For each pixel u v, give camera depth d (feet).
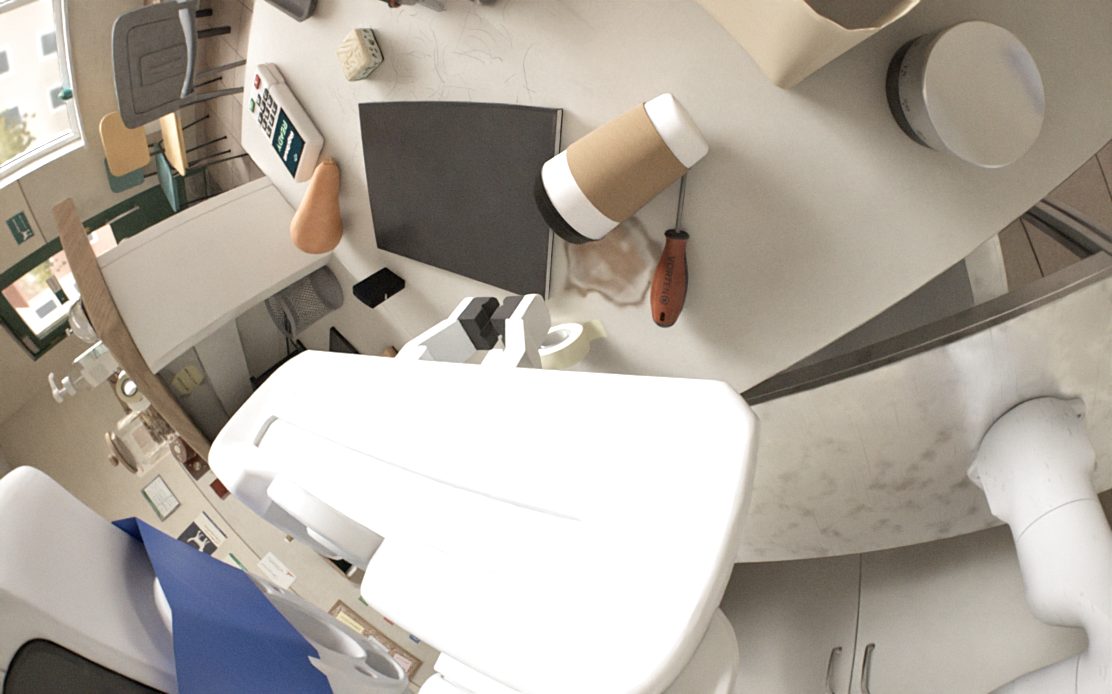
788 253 0.784
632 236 0.952
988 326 0.844
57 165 3.283
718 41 0.603
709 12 0.551
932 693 1.282
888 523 1.439
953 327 0.981
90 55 2.618
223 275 1.277
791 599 3.052
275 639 0.179
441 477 0.288
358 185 1.310
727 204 0.795
